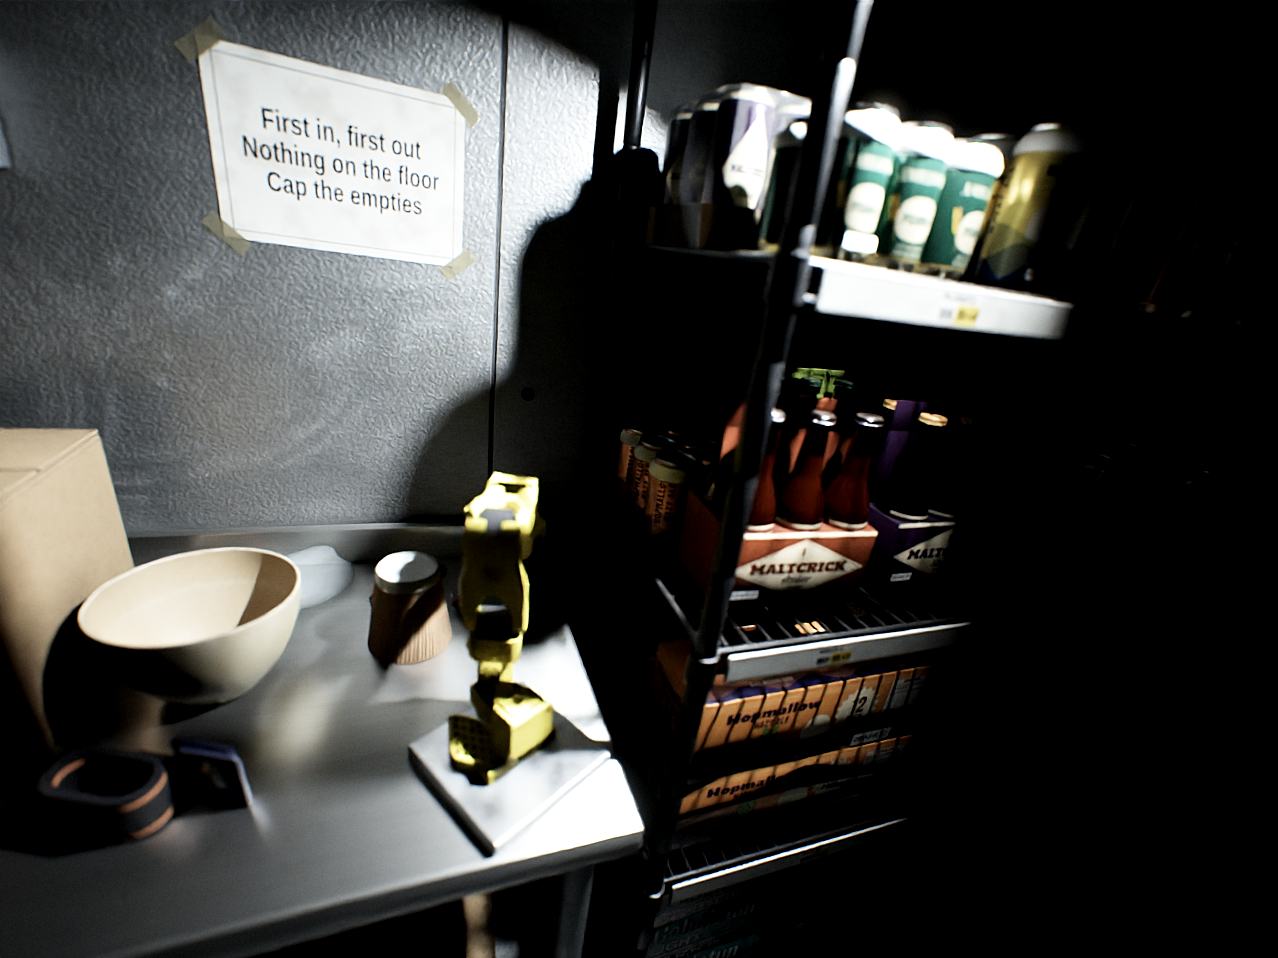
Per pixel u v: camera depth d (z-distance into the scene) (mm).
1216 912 1448
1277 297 754
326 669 660
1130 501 1093
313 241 710
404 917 830
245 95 634
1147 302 668
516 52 701
